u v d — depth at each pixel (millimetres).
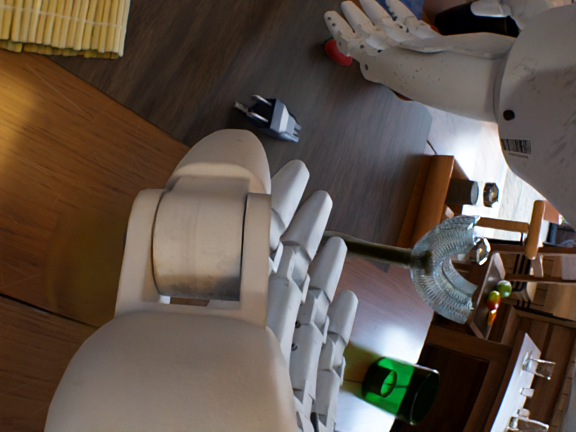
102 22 197
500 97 132
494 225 451
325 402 131
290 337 118
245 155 52
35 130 191
